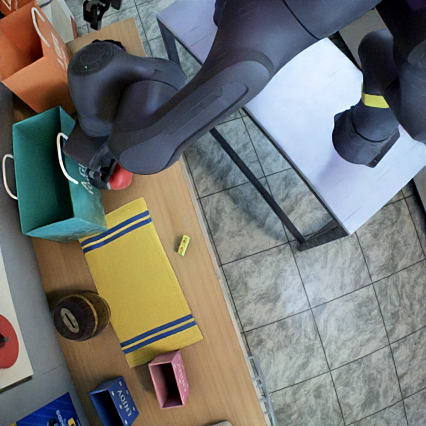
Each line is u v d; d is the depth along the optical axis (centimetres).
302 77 97.6
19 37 72.7
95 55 43.6
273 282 161.0
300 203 166.5
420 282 154.8
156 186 79.2
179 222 77.4
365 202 89.9
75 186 64.3
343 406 147.2
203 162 173.4
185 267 75.7
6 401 47.6
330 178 91.8
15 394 50.8
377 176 90.9
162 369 71.0
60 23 160.8
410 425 141.2
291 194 167.6
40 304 72.7
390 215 162.0
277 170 170.1
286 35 33.0
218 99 37.8
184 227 77.2
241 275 162.7
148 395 71.1
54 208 77.9
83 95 45.9
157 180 79.5
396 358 149.2
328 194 91.1
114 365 72.8
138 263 76.3
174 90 47.8
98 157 56.2
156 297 74.7
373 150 83.4
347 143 86.8
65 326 63.6
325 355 152.9
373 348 151.3
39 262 78.2
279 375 152.9
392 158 91.4
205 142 175.2
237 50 33.8
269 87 97.6
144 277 75.6
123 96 47.4
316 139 93.9
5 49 66.4
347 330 154.1
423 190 147.5
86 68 42.7
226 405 69.6
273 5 30.9
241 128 175.1
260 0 31.3
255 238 165.2
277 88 97.4
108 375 72.5
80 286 76.5
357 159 89.7
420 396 143.8
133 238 77.3
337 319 155.5
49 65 63.7
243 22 32.9
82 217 63.9
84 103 47.4
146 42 189.0
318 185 91.7
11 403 48.6
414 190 163.1
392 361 149.1
